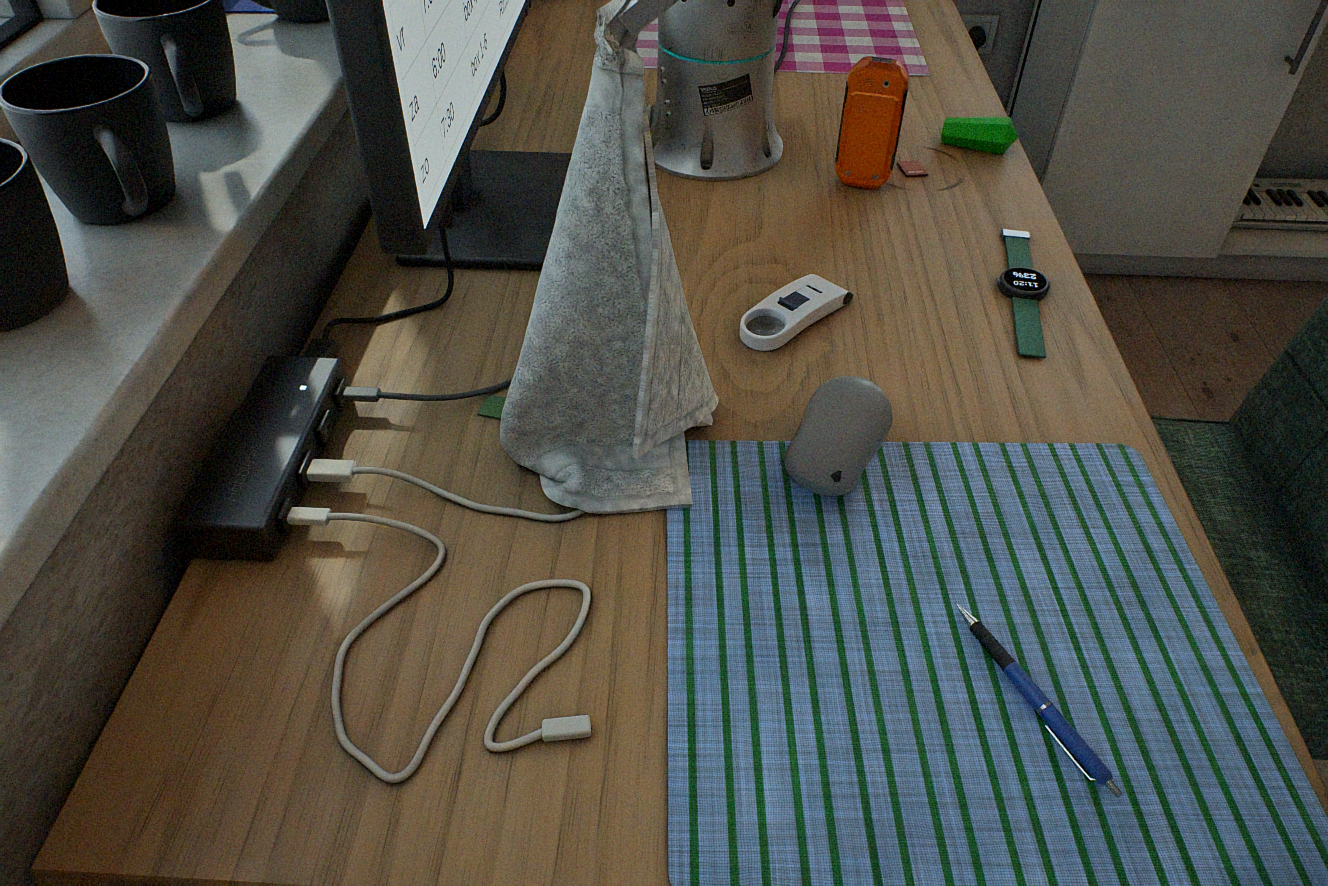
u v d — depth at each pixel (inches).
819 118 45.11
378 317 33.20
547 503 27.17
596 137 21.31
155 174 27.10
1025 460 28.43
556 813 20.60
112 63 27.33
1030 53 84.24
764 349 32.14
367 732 21.97
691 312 33.85
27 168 22.54
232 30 38.13
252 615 24.32
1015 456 28.56
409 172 26.24
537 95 46.80
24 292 23.24
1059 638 23.86
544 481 27.57
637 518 26.77
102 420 21.58
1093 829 20.34
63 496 20.27
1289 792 20.96
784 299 32.94
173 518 26.62
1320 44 84.64
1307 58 71.98
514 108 45.73
